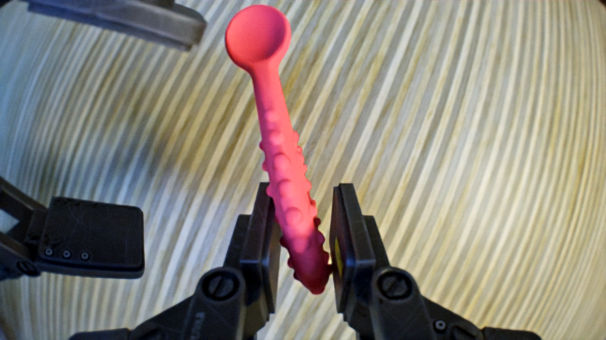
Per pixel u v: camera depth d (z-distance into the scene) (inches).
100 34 9.60
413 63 9.35
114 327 8.39
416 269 8.67
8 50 9.77
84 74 9.42
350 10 9.56
